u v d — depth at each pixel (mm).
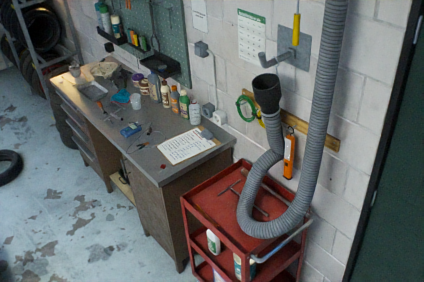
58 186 3448
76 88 2923
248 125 2148
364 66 1387
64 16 3876
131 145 2329
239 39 1877
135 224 3040
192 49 2258
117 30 2789
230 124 2290
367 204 1685
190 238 2293
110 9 2866
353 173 1668
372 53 1336
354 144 1591
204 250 2241
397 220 1615
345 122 1579
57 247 2924
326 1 1248
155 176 2104
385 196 1613
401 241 1646
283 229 1733
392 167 1519
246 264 1786
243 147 2288
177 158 2196
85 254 2855
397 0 1179
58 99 3500
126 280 2660
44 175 3578
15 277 2741
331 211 1898
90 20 3347
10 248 2949
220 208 2038
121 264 2764
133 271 2711
